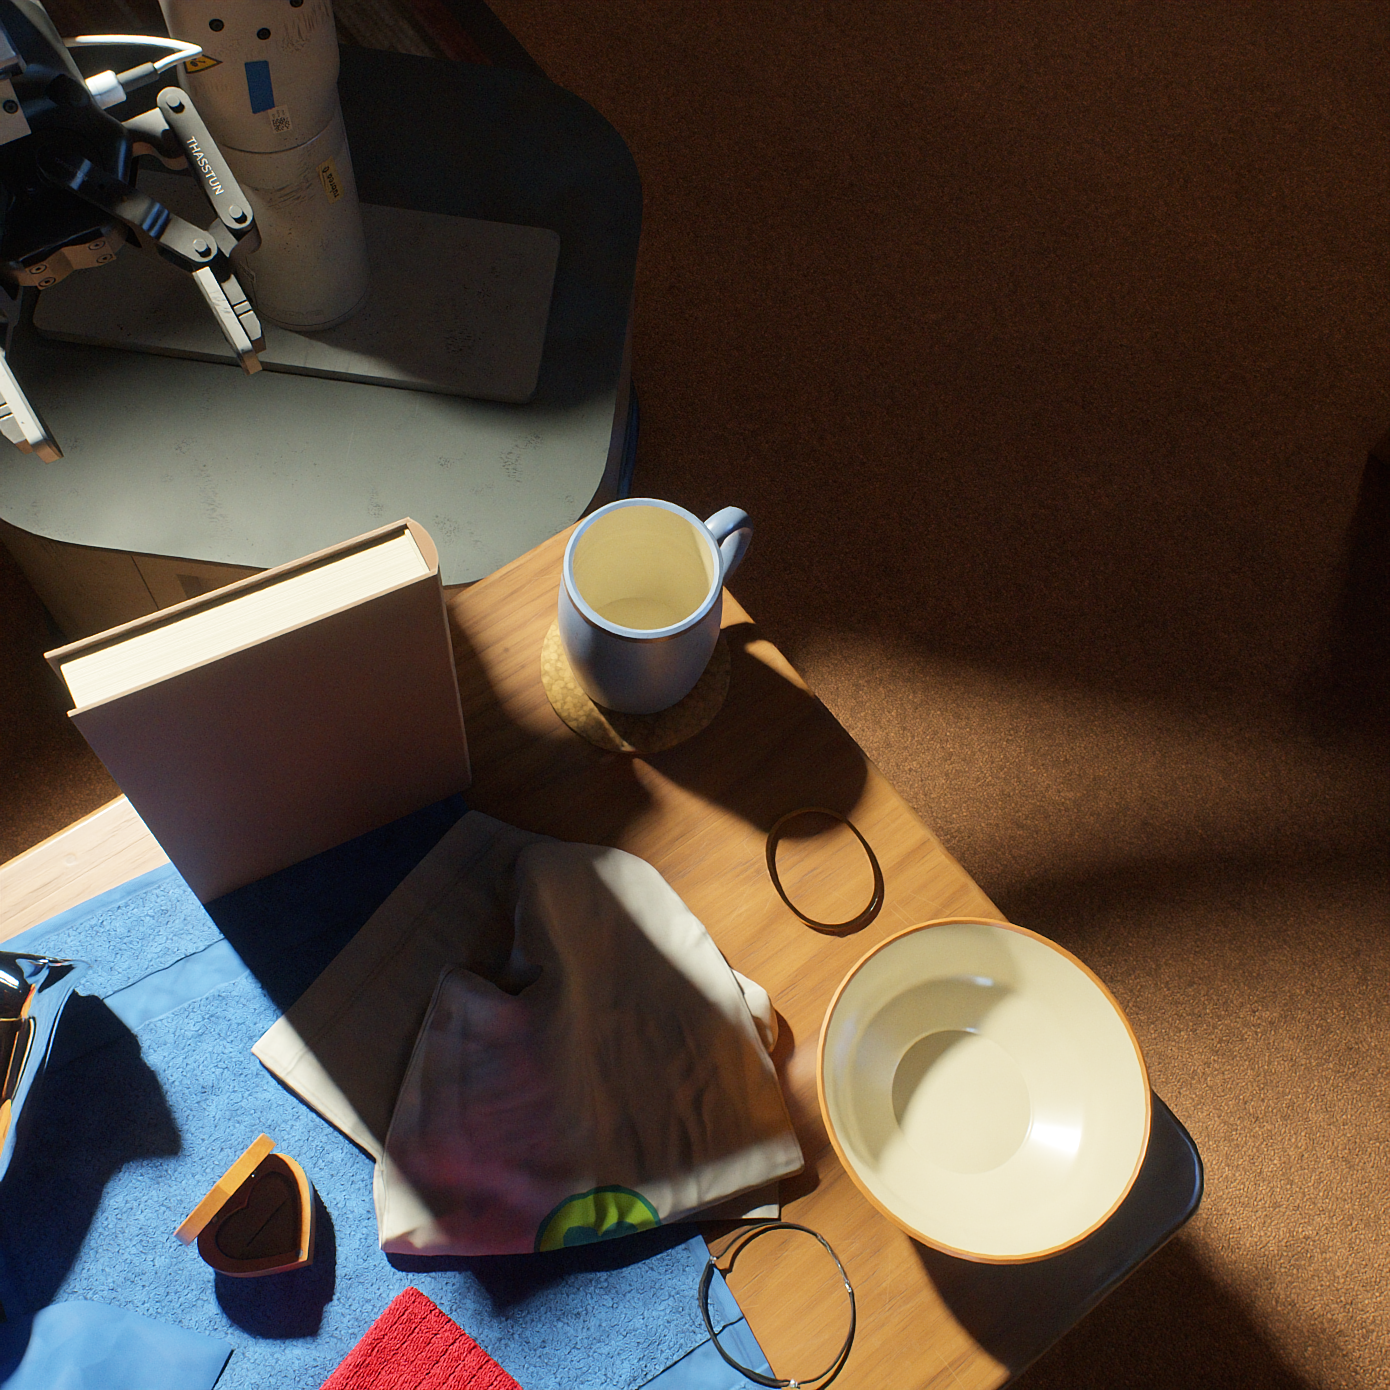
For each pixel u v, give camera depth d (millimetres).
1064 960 727
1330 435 1556
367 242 1193
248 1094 725
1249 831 1378
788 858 792
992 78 1725
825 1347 700
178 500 1103
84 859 771
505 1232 695
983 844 1357
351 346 1154
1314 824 1385
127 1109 720
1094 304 1608
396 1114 709
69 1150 712
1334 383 1582
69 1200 703
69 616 1223
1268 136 1710
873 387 1551
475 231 1204
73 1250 695
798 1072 748
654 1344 692
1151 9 1777
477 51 1690
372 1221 706
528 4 1728
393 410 1145
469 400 1153
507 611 841
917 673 1422
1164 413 1557
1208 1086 1284
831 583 1456
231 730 626
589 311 1193
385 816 772
